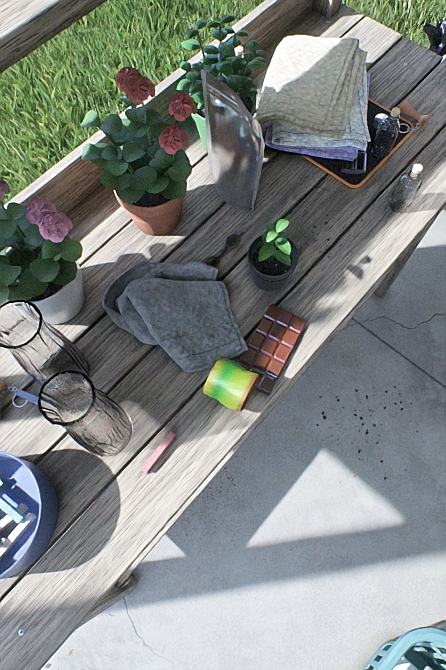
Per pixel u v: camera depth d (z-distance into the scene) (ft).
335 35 3.503
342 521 4.843
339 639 4.457
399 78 3.333
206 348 2.554
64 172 2.710
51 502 2.202
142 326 2.503
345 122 2.903
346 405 5.294
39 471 2.263
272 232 2.315
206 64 2.667
